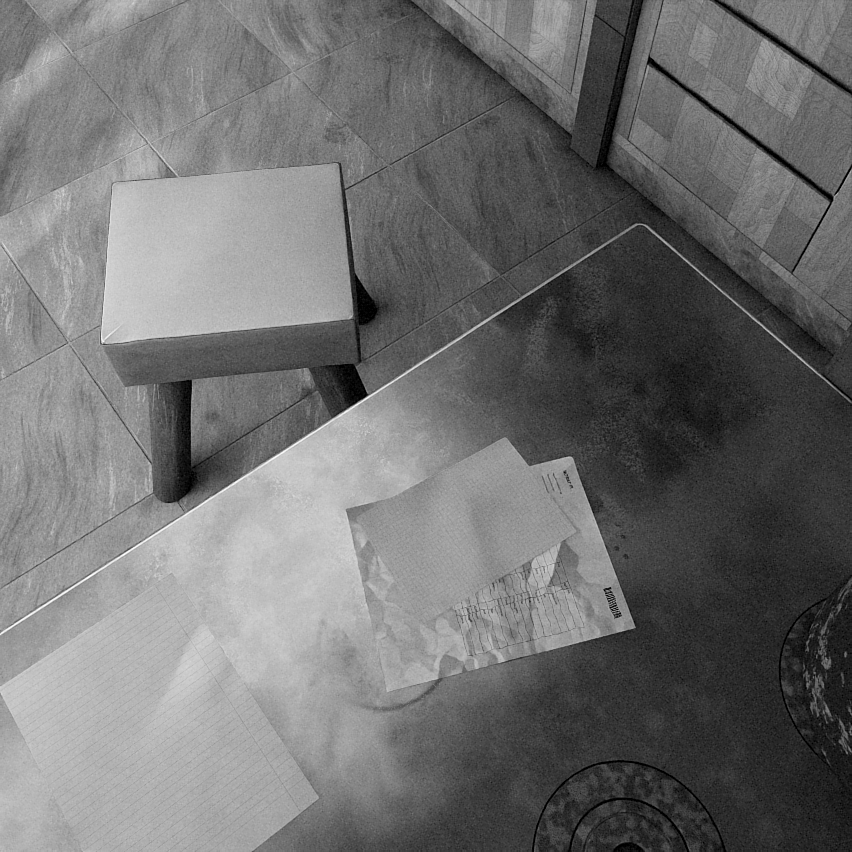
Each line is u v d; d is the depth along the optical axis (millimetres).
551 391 1111
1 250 2136
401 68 2448
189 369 1499
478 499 1036
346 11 2569
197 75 2438
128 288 1467
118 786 886
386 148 2298
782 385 1114
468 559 1000
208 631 962
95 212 2195
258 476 1054
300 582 990
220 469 1846
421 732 911
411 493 1038
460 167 2265
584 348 1142
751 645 953
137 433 1889
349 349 1507
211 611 974
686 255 2120
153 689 932
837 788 883
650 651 951
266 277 1472
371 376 1957
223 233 1517
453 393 1110
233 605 977
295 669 943
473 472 1054
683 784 887
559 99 2274
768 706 922
